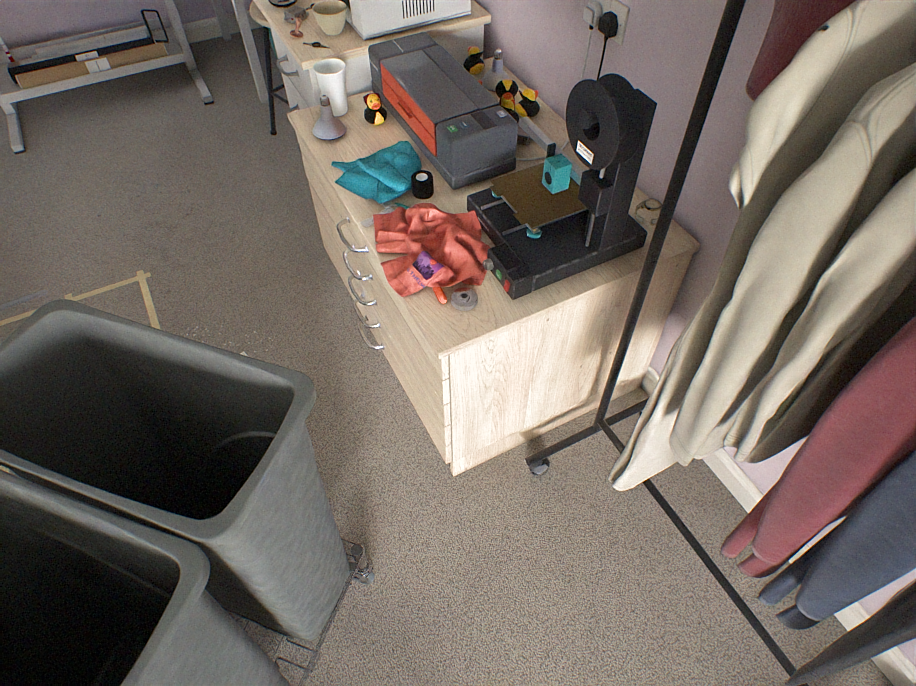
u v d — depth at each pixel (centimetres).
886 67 63.6
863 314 64.7
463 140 150.8
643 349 179.7
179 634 79.0
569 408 184.6
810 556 86.0
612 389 161.3
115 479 128.1
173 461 141.9
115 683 134.7
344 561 144.1
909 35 61.4
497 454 183.6
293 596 117.6
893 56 63.0
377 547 167.4
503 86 180.2
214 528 80.2
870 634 76.0
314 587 126.7
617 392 193.3
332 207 181.3
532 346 148.2
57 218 248.9
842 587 77.0
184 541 79.2
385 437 187.9
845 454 68.7
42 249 238.0
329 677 148.3
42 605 118.0
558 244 141.5
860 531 71.5
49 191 259.2
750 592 160.1
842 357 72.3
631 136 113.4
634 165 124.1
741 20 119.0
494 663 150.1
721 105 130.8
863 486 69.2
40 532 101.3
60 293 224.1
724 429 96.0
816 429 70.7
